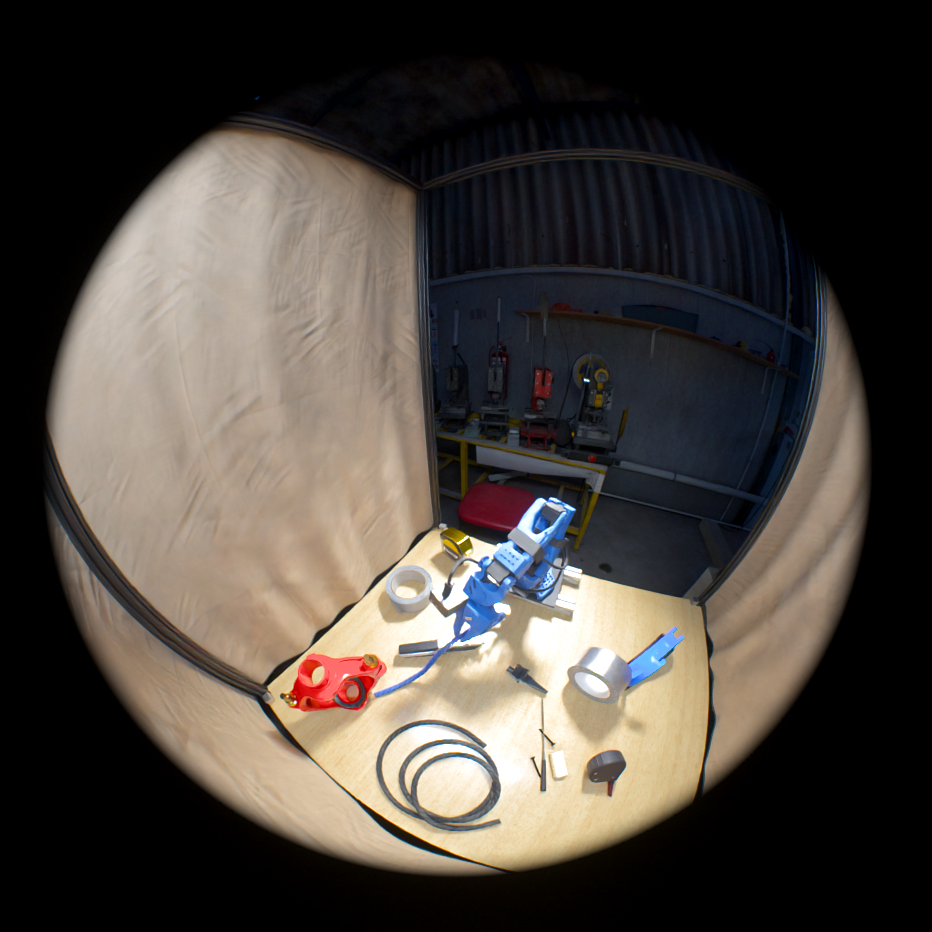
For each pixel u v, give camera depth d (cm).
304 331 26.6
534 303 180.8
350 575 43.8
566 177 101.8
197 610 16.4
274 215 14.0
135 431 9.4
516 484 248.5
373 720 23.4
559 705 25.1
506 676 32.0
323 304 27.5
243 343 19.5
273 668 27.2
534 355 203.9
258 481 25.9
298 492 31.5
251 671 22.1
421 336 46.3
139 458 10.2
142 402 9.6
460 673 33.1
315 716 21.5
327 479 36.7
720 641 21.1
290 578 31.5
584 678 27.6
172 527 14.3
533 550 32.1
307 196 16.0
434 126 87.1
